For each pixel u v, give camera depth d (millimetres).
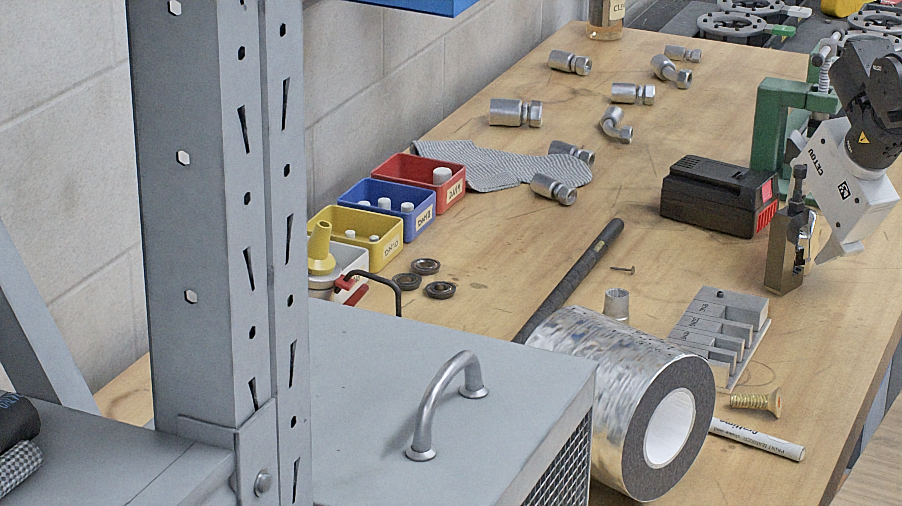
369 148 2217
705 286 1826
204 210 807
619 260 1951
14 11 1470
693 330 1732
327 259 1571
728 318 1790
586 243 1992
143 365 1704
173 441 864
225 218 804
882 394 3159
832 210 1843
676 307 1845
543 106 2414
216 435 858
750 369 1721
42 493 818
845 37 2806
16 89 1493
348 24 2089
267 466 889
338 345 1242
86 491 821
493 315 1819
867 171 1783
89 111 1605
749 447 1583
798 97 2094
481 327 1793
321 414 1151
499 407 1164
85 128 1604
